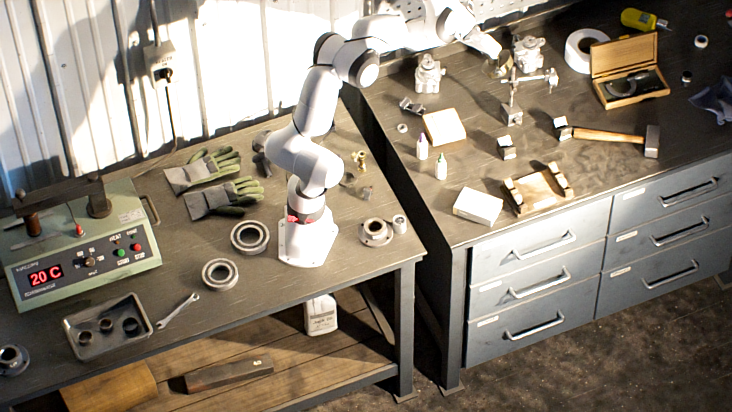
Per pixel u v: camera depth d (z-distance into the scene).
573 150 5.574
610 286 5.958
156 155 5.697
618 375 6.111
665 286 6.118
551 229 5.534
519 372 6.124
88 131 5.480
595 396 6.059
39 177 5.545
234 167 5.567
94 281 5.269
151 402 5.818
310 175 5.123
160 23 5.258
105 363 5.141
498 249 5.493
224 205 5.477
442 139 5.576
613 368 6.129
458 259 5.474
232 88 5.606
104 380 5.767
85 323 5.225
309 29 5.545
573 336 6.215
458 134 5.583
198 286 5.310
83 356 5.152
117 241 5.278
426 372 6.129
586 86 5.743
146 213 5.486
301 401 5.820
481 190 5.478
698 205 5.799
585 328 6.236
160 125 5.597
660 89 5.719
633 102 5.691
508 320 5.845
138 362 5.810
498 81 5.761
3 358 5.147
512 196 5.420
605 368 6.130
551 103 5.699
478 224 5.395
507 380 6.104
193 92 5.545
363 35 5.054
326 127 5.091
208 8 5.294
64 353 5.164
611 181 5.494
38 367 5.134
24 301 5.212
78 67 5.249
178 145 5.705
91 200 5.248
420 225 5.884
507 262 5.572
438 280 5.894
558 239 5.595
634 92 5.702
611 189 5.475
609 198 5.539
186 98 5.553
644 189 5.585
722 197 5.825
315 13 5.505
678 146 5.580
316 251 5.338
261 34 5.475
